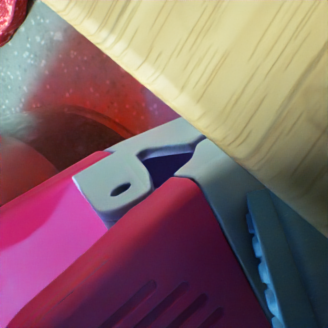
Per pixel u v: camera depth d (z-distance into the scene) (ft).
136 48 0.287
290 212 0.381
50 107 1.153
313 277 0.317
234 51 0.270
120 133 1.107
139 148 0.491
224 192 0.430
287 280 0.327
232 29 0.268
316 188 0.267
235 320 0.438
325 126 0.261
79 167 0.505
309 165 0.267
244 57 0.269
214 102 0.278
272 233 0.370
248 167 0.282
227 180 0.430
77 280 0.389
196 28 0.274
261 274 0.375
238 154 0.280
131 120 1.094
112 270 0.394
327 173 0.264
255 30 0.264
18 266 0.508
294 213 0.379
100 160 0.498
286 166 0.271
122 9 0.286
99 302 0.390
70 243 0.512
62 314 0.380
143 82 0.295
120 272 0.396
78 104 1.129
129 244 0.400
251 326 0.445
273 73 0.265
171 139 0.486
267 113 0.269
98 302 0.389
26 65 1.156
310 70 0.259
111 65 1.088
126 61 0.292
